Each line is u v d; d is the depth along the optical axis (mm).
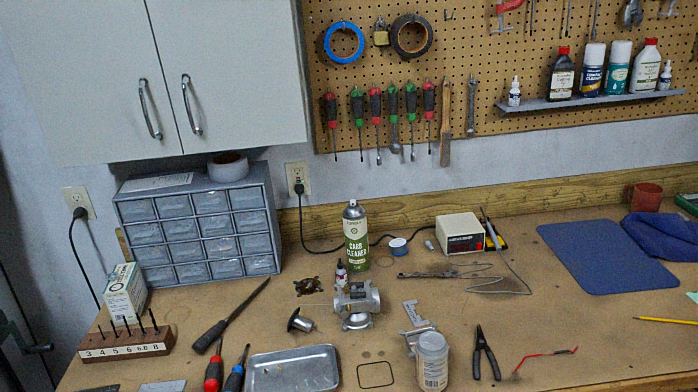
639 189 1540
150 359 1137
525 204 1574
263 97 1104
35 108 1064
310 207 1500
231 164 1266
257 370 1079
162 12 1002
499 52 1334
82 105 1071
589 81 1330
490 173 1531
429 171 1505
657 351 1044
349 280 1349
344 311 1136
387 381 1027
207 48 1043
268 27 1036
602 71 1390
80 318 1625
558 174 1558
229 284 1375
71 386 1081
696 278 1246
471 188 1531
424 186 1528
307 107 1372
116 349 1124
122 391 1058
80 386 1079
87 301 1596
